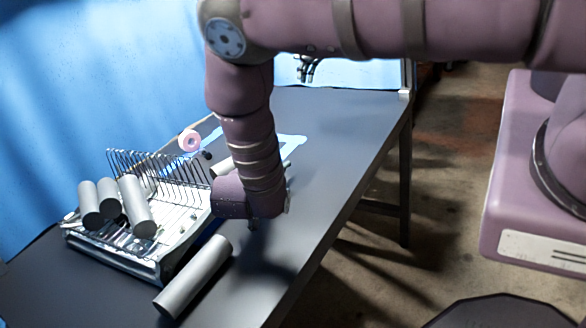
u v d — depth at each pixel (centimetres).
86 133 93.3
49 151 84.9
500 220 31.3
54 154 86.6
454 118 251.0
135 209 67.6
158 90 114.2
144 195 73.9
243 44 29.7
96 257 71.7
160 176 83.7
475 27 20.7
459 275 136.4
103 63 94.2
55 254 76.0
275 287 59.1
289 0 25.6
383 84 126.0
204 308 57.4
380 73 124.2
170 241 69.9
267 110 42.9
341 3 23.8
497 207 31.5
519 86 53.0
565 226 27.7
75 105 89.1
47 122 83.9
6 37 70.4
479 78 309.0
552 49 19.1
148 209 69.1
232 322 54.2
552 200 29.7
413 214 173.5
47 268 71.8
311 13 25.3
